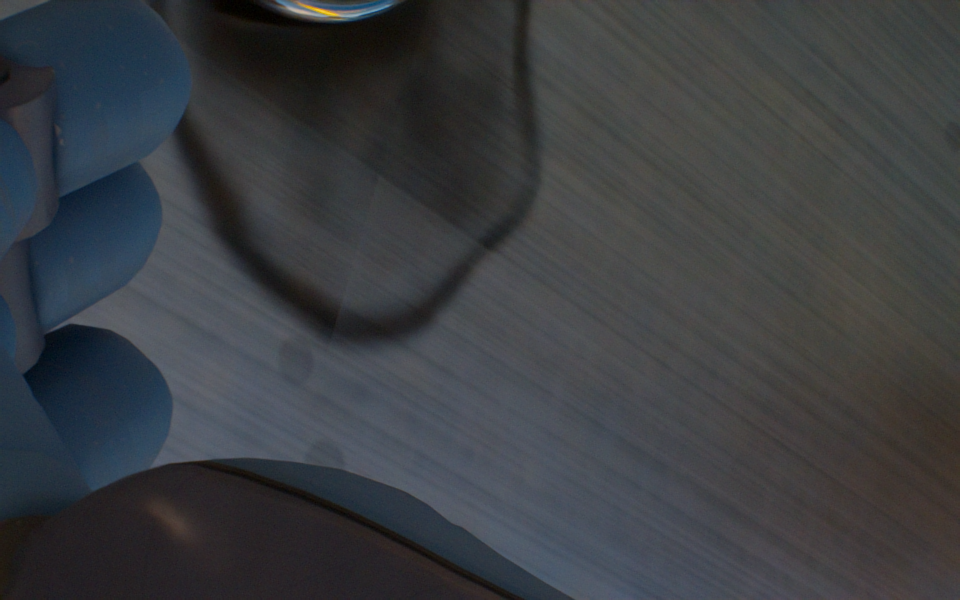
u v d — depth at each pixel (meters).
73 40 0.182
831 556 0.374
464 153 0.318
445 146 0.316
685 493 0.348
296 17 0.290
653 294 0.345
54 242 0.194
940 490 0.398
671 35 0.352
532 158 0.328
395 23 0.309
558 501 0.328
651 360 0.344
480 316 0.319
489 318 0.320
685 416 0.349
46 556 0.126
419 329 0.309
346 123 0.303
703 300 0.354
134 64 0.185
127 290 0.276
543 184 0.329
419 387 0.309
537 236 0.328
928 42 0.403
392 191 0.308
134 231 0.200
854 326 0.382
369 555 0.122
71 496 0.137
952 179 0.406
